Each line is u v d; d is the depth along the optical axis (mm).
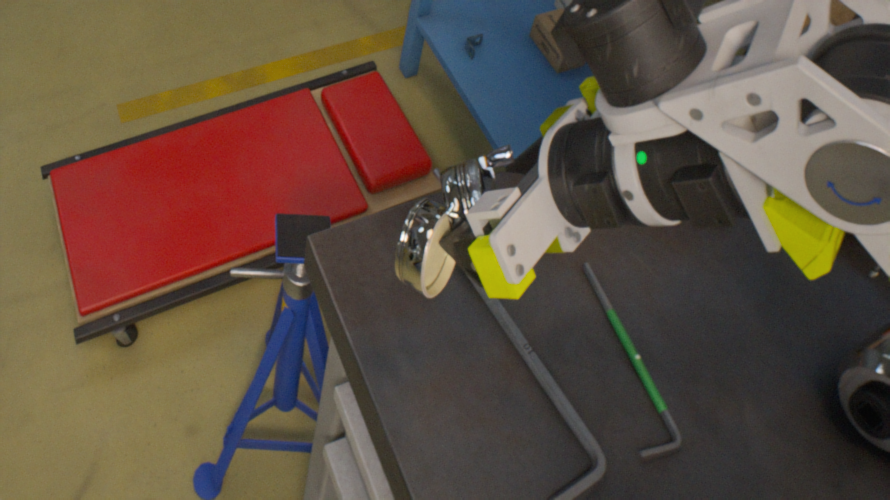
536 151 574
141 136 1947
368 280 733
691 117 383
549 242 482
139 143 1906
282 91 2039
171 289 1690
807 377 673
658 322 705
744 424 648
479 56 1980
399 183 1837
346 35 2303
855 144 336
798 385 669
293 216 1243
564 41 443
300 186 1825
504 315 699
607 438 642
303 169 1855
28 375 1663
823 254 381
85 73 2211
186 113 2117
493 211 483
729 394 664
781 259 745
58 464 1549
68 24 2337
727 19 417
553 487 618
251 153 1886
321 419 900
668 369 678
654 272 737
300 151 1889
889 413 601
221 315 1747
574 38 427
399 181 1832
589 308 714
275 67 2222
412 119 2101
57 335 1719
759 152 367
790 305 715
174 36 2303
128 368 1671
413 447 638
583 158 468
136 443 1574
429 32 2035
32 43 2287
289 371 1402
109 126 2090
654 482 620
